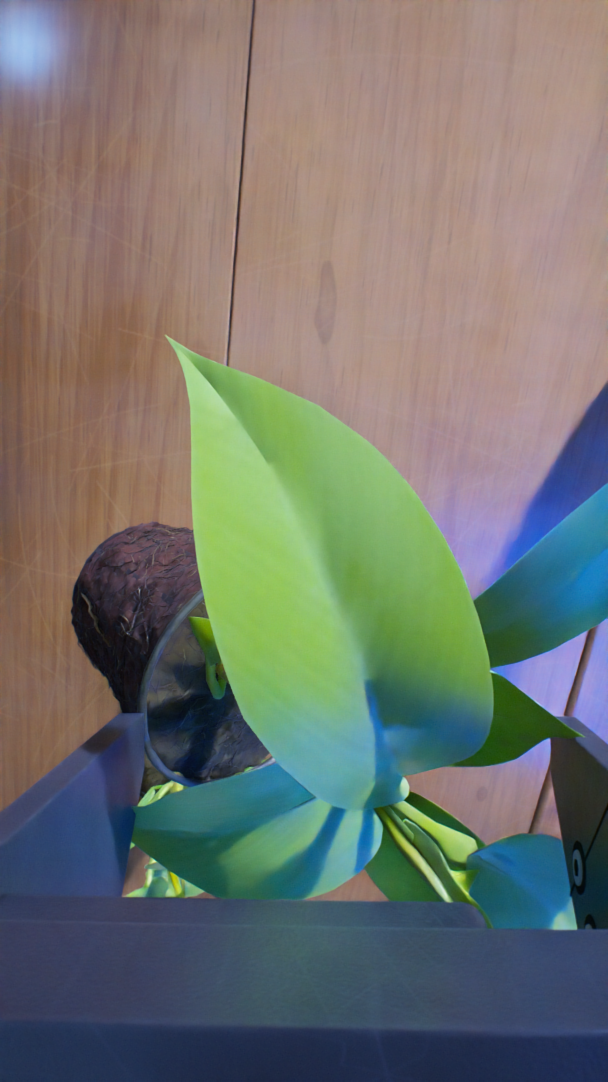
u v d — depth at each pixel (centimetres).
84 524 35.9
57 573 36.9
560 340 32.9
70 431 34.2
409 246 31.4
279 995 7.4
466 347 33.0
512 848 16.3
